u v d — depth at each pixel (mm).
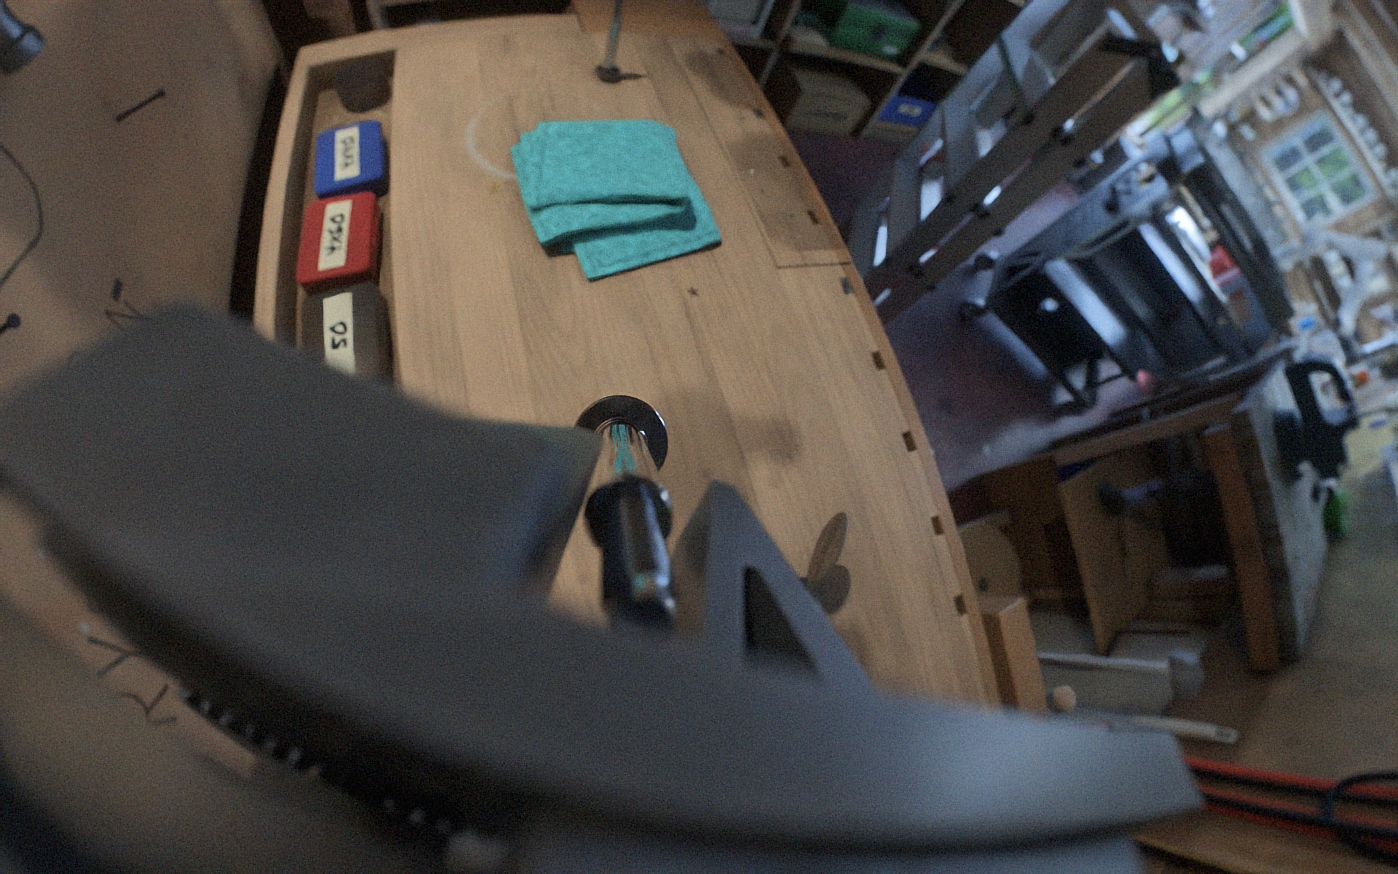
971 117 975
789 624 55
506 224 413
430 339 368
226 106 301
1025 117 622
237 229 341
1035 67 691
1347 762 217
